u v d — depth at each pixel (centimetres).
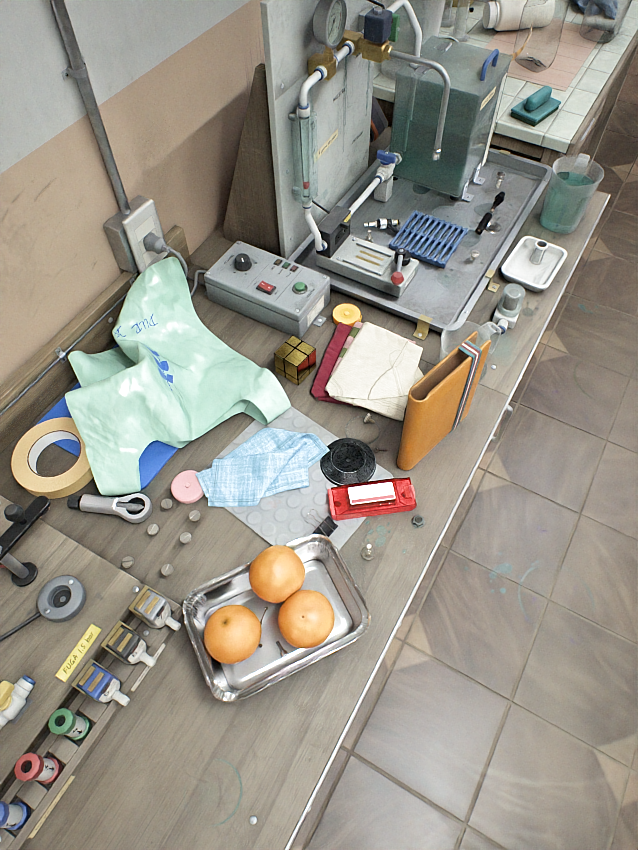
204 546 85.2
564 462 184.8
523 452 186.8
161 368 94.0
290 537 85.6
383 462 92.8
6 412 91.2
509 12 152.0
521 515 175.0
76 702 72.3
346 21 89.2
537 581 164.1
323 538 81.2
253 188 106.8
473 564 166.8
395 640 155.6
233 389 96.9
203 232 121.6
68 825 67.0
